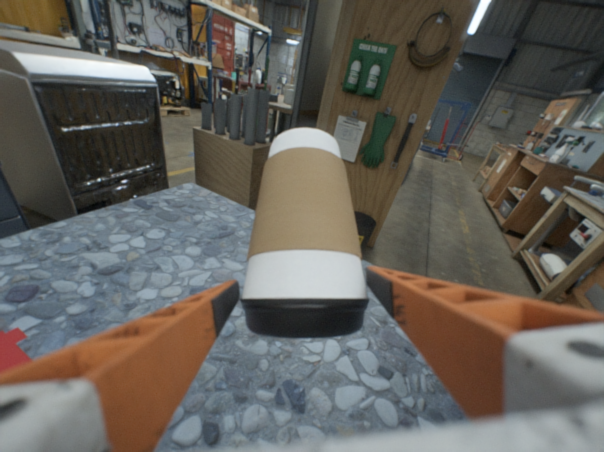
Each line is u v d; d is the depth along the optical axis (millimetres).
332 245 105
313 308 94
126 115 1559
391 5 1372
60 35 3453
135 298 368
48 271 375
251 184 1899
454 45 1325
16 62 1047
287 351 347
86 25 3563
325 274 100
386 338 400
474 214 3406
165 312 76
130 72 1505
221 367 311
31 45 1388
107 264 410
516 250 2472
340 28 1529
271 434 263
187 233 524
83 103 1304
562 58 7387
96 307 343
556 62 7460
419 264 2038
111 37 2684
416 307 70
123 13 3889
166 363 57
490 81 8171
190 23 4886
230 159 1864
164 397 55
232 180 1945
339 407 299
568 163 2820
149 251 456
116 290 372
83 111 1315
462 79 8474
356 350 371
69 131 1285
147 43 4356
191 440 245
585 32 6956
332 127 1809
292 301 94
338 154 137
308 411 289
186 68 5329
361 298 105
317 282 98
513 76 8041
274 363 329
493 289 1950
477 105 8565
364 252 2020
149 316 71
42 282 357
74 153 1341
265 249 107
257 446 252
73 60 1240
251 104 1643
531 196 2759
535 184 2698
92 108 1352
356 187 1921
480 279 2034
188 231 531
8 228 490
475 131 8948
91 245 439
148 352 51
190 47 4775
